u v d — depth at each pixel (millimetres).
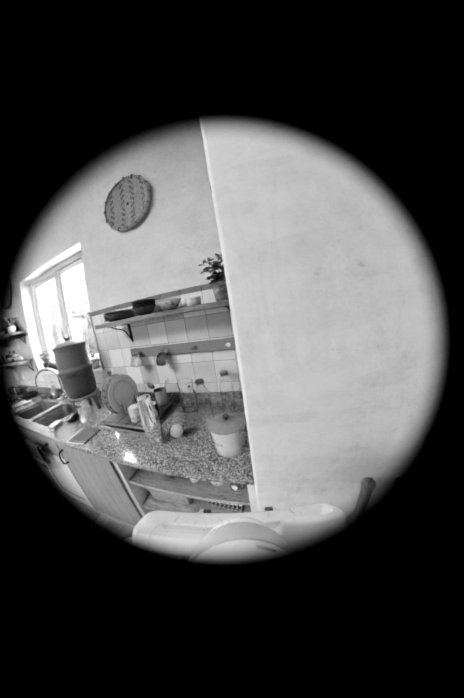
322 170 258
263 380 367
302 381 348
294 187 277
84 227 1226
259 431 394
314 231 288
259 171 284
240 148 279
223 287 903
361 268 281
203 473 658
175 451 803
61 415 1442
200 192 985
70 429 1033
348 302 299
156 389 1222
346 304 301
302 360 340
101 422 1082
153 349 1255
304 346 334
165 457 767
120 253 1193
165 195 1034
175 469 691
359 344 308
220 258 884
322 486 389
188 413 1140
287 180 277
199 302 985
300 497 411
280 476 409
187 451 797
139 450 825
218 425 736
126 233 1151
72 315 1645
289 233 299
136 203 1080
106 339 1370
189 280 1119
